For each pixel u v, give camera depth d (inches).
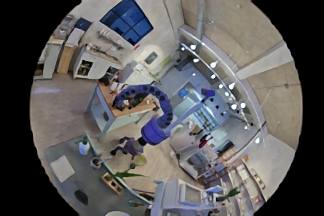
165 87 245.69
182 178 75.95
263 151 57.71
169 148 106.54
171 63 189.81
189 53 187.53
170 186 25.89
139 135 81.71
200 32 62.58
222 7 20.73
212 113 231.72
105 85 40.34
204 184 91.97
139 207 11.75
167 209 16.61
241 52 55.10
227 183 74.02
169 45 132.59
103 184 11.43
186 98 249.93
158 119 41.17
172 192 22.19
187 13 61.11
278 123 37.29
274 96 37.20
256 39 22.65
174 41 128.83
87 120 43.17
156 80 217.28
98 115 46.87
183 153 110.16
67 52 22.68
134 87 31.26
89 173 10.63
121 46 69.64
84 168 10.38
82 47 35.90
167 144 110.27
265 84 46.50
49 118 12.74
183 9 56.28
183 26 90.56
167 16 65.99
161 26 80.31
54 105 19.07
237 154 94.68
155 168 64.07
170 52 156.43
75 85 44.10
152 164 65.52
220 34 60.22
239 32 34.72
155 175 57.49
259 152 65.06
